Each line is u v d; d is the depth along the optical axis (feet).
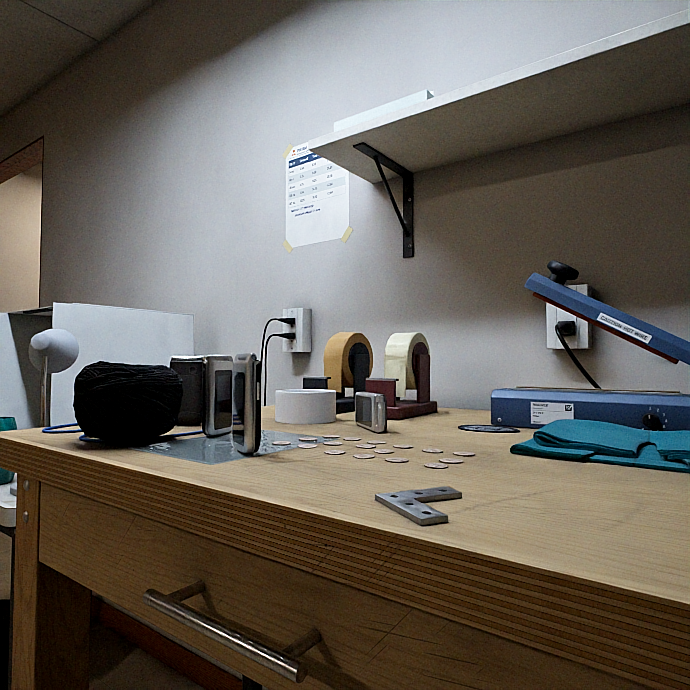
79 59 7.038
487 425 2.463
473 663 0.928
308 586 1.172
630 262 2.869
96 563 1.756
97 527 1.759
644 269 2.826
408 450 1.788
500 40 3.371
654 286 2.795
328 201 4.229
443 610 0.862
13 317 4.781
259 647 1.076
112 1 5.926
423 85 3.715
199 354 5.218
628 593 0.697
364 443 1.939
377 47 3.976
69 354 3.215
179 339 4.746
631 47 2.239
